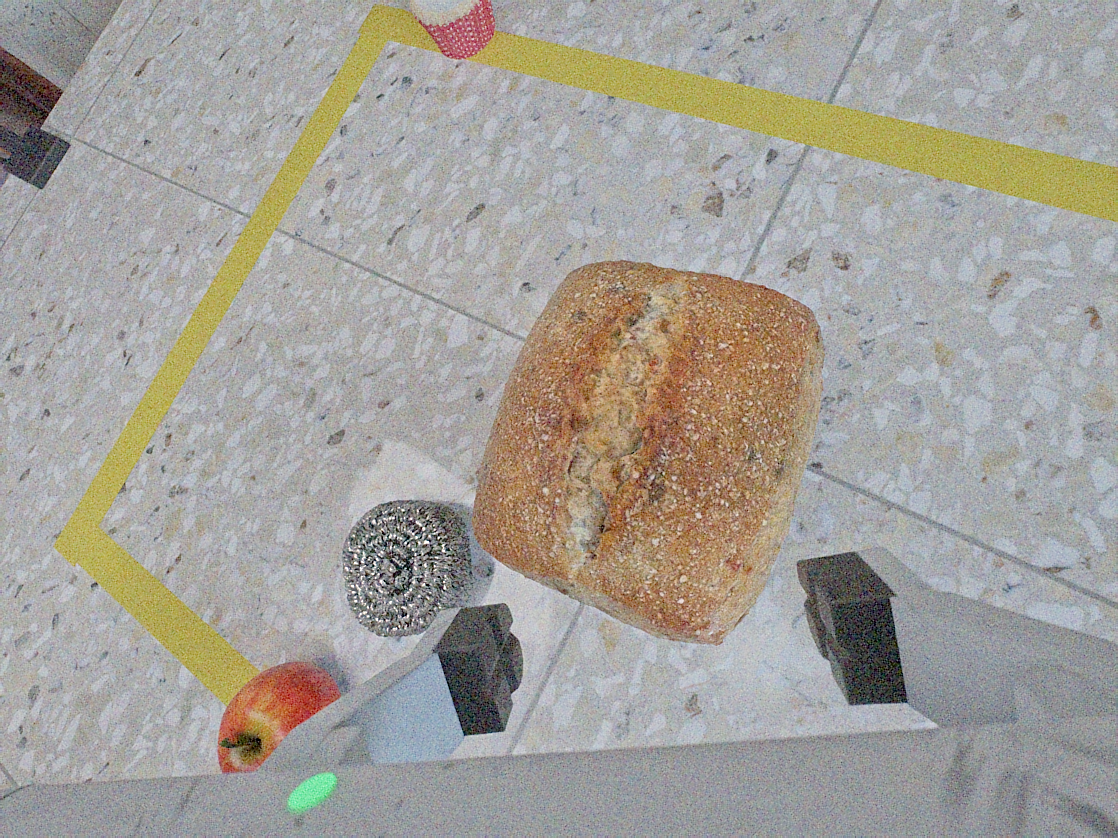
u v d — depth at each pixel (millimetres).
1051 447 251
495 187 371
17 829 55
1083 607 234
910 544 257
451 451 333
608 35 375
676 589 207
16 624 393
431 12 370
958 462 260
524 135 375
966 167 290
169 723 341
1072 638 53
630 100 358
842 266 296
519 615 298
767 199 316
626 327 222
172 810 52
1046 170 279
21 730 370
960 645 60
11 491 427
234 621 345
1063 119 283
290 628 334
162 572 370
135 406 413
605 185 348
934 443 264
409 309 366
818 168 313
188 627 353
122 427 411
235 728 262
